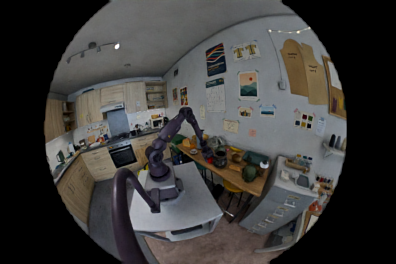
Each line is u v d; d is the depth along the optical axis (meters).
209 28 0.581
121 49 0.579
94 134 1.213
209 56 0.884
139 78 1.822
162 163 0.395
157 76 2.128
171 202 0.370
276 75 0.428
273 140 0.584
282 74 0.380
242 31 0.444
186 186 0.520
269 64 0.436
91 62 0.377
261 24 0.251
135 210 0.282
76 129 0.754
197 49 0.988
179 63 1.421
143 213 0.280
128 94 1.518
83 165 0.649
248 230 0.397
